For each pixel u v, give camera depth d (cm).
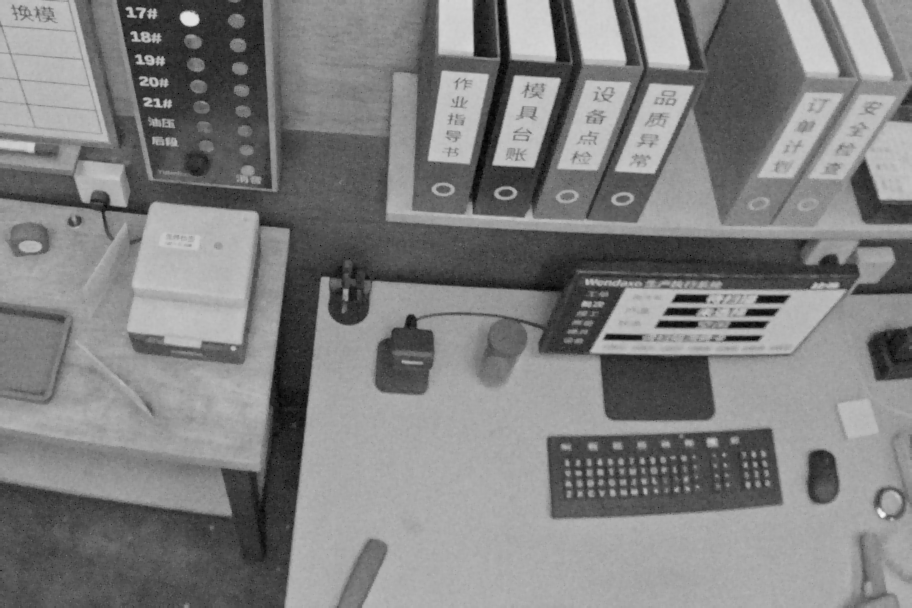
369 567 131.8
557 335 149.2
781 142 100.9
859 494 136.7
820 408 150.3
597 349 151.9
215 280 144.2
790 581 127.1
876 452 142.1
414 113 129.8
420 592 132.8
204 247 148.8
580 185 110.3
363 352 165.7
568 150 105.7
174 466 196.1
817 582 126.1
